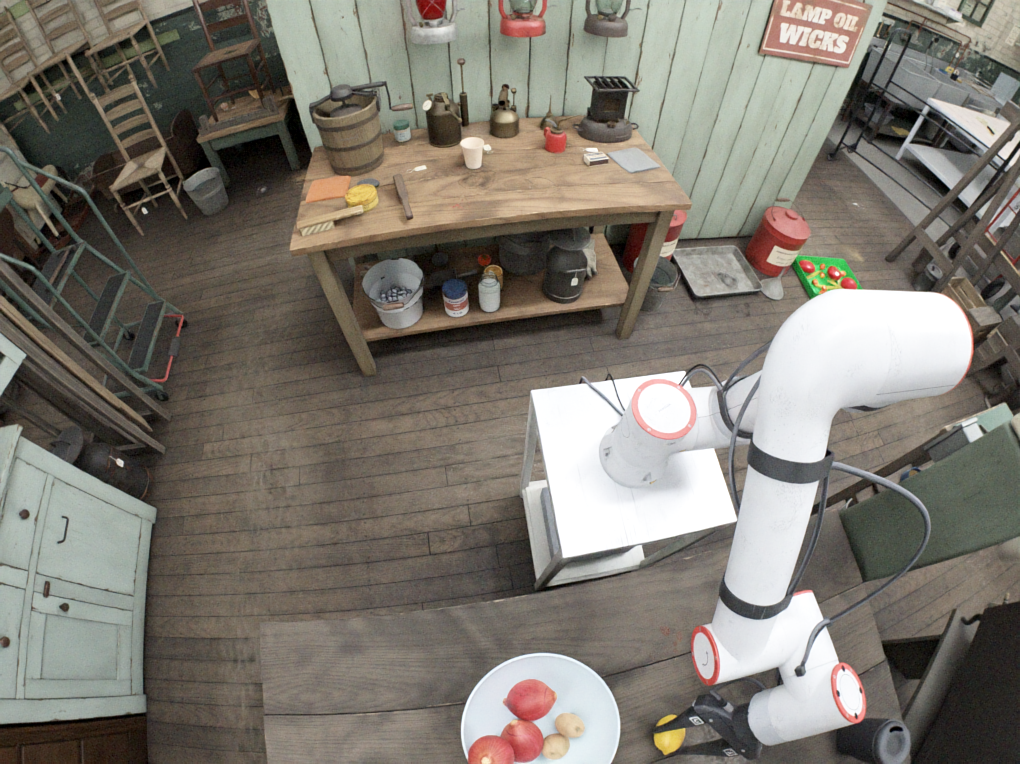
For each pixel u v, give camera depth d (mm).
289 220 2566
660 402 729
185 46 2380
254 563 1516
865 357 311
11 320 1054
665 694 665
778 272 2222
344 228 1279
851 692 379
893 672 1187
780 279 2246
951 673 866
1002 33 2446
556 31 1338
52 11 1730
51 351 1219
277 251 2414
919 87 2686
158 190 2941
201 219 2654
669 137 1785
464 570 1518
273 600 1447
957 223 2030
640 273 1658
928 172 3163
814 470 356
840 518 852
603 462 881
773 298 2153
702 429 720
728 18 1302
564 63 1453
